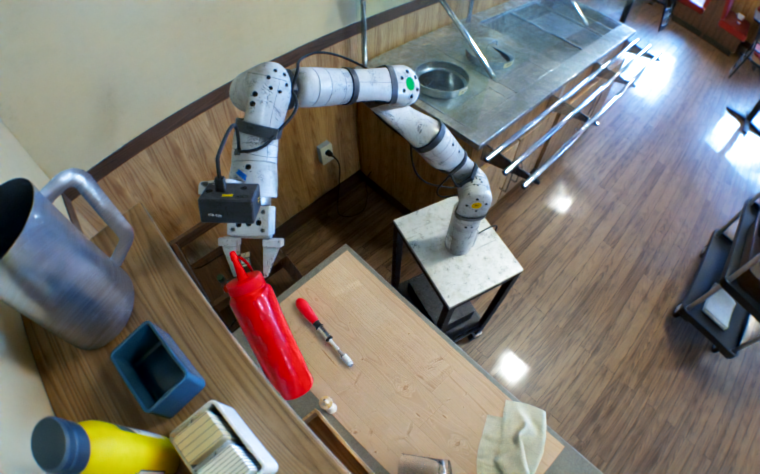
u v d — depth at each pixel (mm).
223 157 1514
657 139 2815
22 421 284
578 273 2141
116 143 1102
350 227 2265
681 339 1922
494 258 1304
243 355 412
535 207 2379
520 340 1931
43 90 795
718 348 1699
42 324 325
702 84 3418
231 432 335
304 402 906
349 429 876
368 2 1491
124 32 886
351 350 979
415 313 1038
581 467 824
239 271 553
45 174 948
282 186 1919
